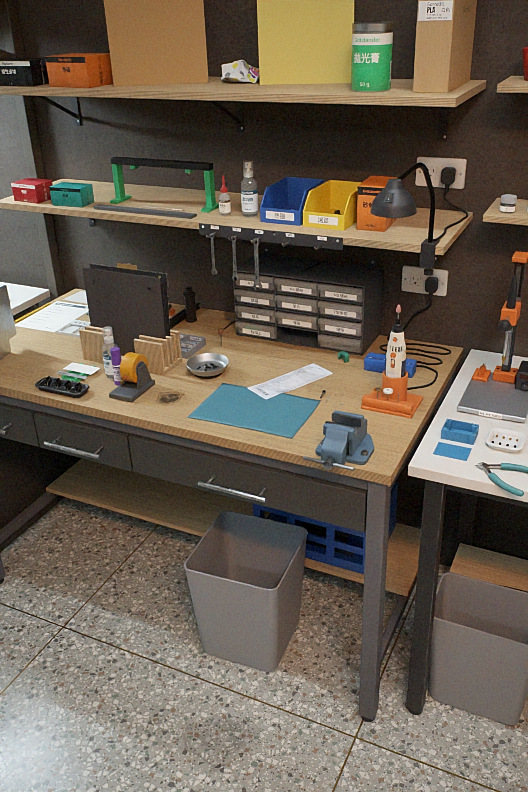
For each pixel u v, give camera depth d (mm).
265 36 1720
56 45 2141
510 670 1754
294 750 1815
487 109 1726
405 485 2298
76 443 1883
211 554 2091
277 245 2120
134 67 1829
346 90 1620
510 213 1674
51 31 2128
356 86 1583
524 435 1578
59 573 2400
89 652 2108
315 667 2034
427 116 1789
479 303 1939
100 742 1853
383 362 1871
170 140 2118
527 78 1563
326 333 1995
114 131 2185
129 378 1812
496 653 1746
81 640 2148
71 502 2734
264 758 1799
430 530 1610
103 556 2465
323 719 1889
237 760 1797
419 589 1697
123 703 1952
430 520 1598
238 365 1955
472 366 1903
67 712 1934
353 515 1596
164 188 2176
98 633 2169
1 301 2008
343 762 1783
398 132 1835
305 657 2065
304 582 2325
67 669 2057
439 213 1841
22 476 2437
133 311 1917
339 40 1698
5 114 2328
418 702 1863
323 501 1615
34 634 2174
